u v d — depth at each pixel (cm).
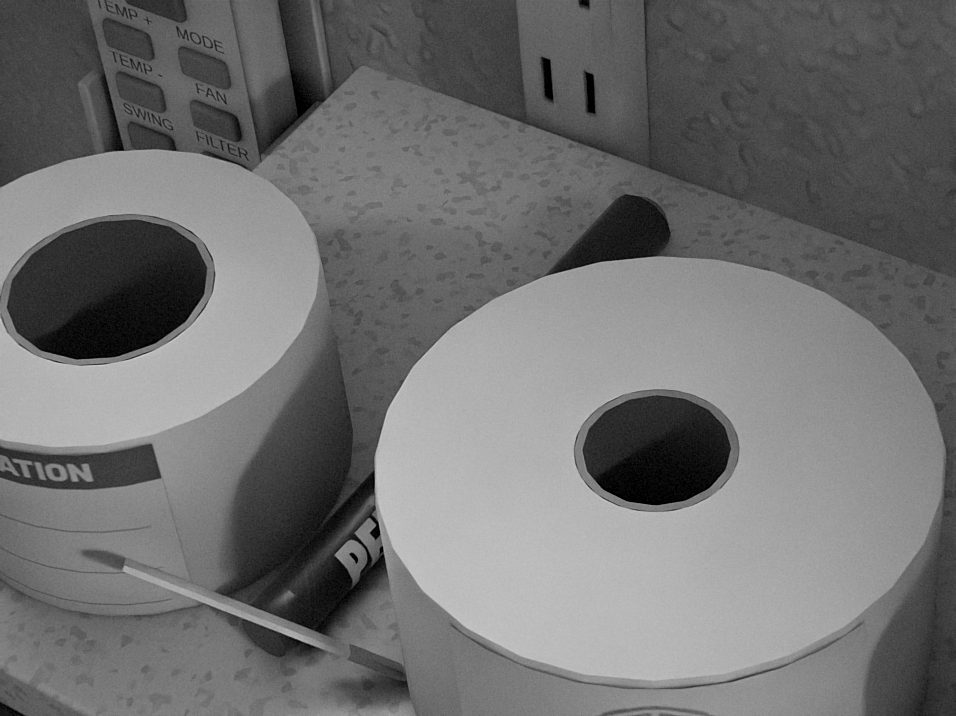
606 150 56.2
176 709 45.3
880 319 51.0
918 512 39.4
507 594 38.9
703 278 43.8
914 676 41.6
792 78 53.3
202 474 44.5
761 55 53.4
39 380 44.5
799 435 40.8
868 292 51.6
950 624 45.2
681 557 39.2
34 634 46.9
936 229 53.8
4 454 43.8
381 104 57.5
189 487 44.6
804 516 39.6
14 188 48.5
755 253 52.8
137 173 48.5
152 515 44.7
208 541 45.8
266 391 44.4
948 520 47.0
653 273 44.0
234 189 47.9
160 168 48.5
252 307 45.4
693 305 43.3
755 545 39.2
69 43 69.0
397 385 50.8
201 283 47.7
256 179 48.0
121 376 44.4
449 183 55.3
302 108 63.9
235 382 44.0
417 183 55.4
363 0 60.1
